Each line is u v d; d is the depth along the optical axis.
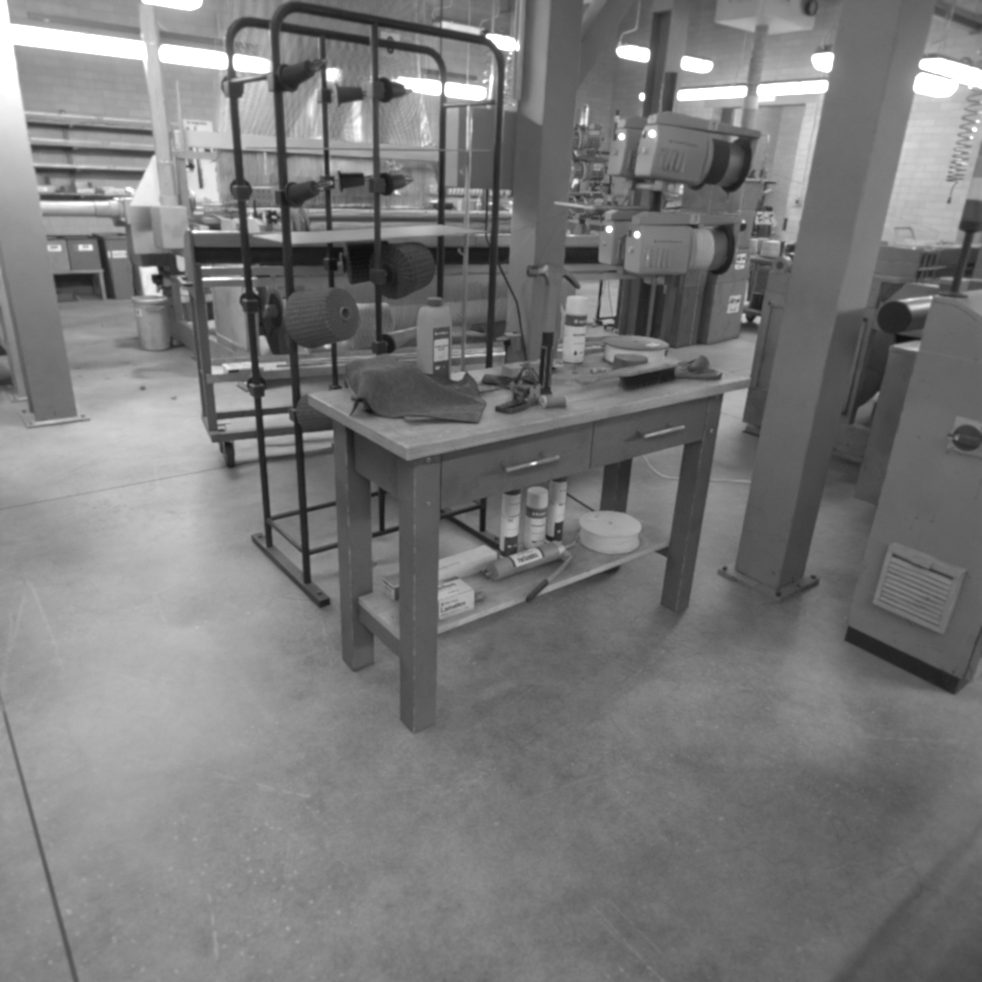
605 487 2.646
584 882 1.529
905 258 3.704
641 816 1.695
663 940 1.419
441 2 5.808
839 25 2.099
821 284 2.292
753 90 5.478
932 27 7.846
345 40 2.327
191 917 1.421
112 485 3.287
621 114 11.212
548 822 1.667
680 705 2.063
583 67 3.146
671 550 2.463
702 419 2.236
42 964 1.326
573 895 1.500
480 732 1.928
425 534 1.710
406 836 1.616
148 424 4.070
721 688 2.141
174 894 1.464
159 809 1.654
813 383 2.378
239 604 2.441
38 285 3.778
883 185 2.199
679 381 2.154
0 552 2.691
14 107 3.490
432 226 2.676
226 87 2.169
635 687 2.128
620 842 1.625
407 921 1.432
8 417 4.077
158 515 3.028
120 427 4.004
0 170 3.534
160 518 3.004
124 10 7.282
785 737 1.961
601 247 2.797
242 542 2.843
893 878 1.570
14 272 3.699
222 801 1.683
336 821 1.645
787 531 2.562
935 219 8.193
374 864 1.547
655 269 2.509
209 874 1.508
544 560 2.242
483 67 9.832
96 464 3.505
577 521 3.149
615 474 2.594
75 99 7.275
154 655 2.169
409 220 5.310
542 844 1.612
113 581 2.540
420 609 1.778
